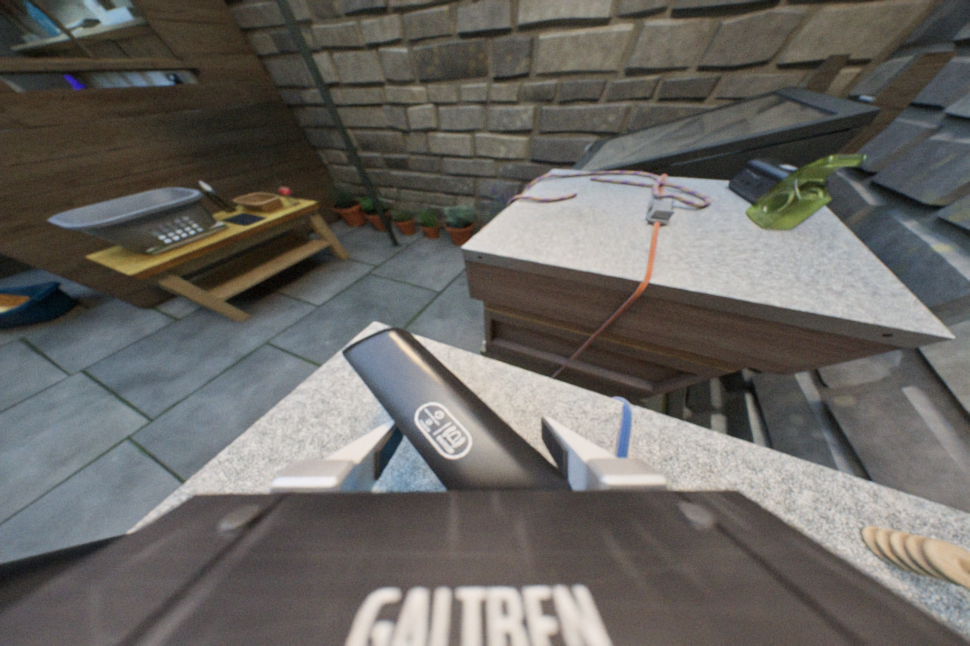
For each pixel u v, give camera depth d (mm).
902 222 497
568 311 392
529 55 1011
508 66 1062
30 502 801
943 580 105
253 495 57
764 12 744
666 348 407
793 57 791
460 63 1118
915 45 669
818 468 149
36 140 992
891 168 562
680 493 59
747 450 158
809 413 491
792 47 779
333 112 1132
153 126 1212
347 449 88
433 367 121
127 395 1066
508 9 926
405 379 115
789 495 141
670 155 591
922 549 110
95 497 803
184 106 1267
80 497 804
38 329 1389
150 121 1199
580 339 487
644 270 298
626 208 427
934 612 110
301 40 932
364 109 1468
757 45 797
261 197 1397
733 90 896
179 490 154
